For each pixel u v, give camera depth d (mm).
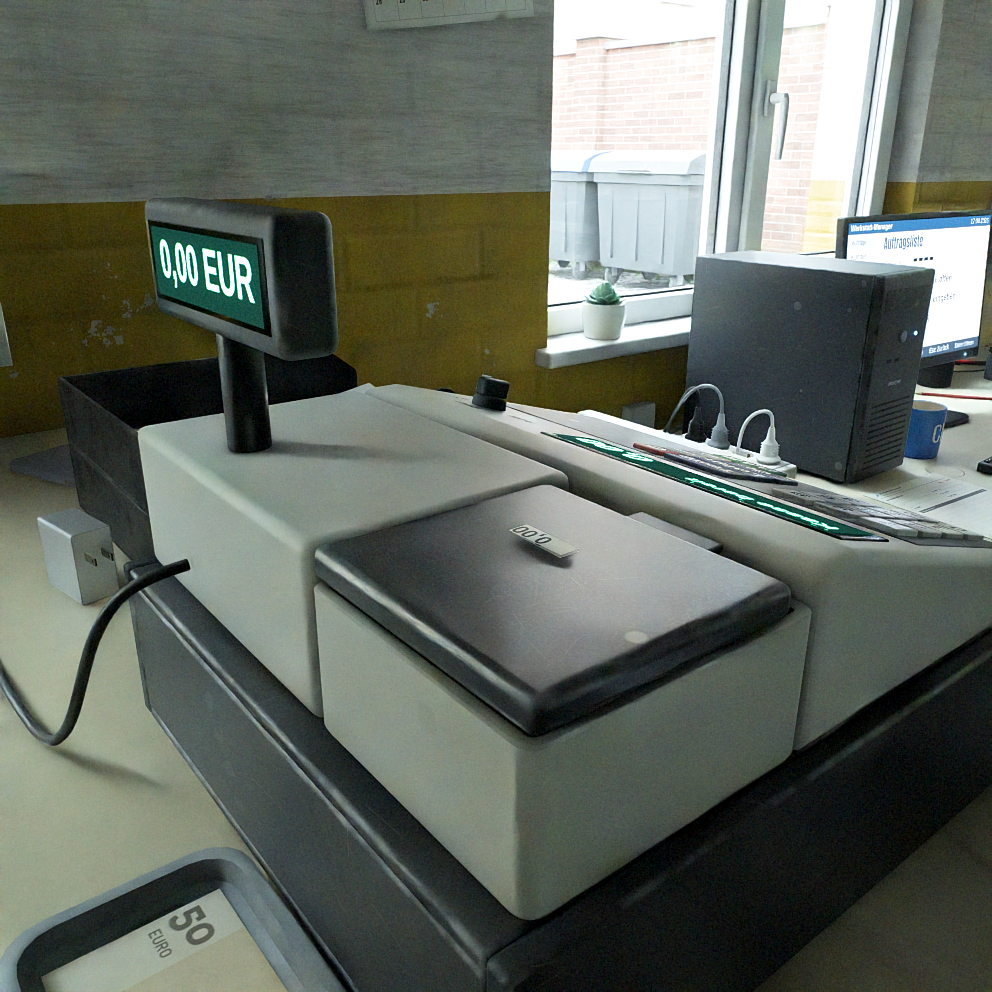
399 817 320
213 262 403
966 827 468
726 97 1867
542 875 269
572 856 275
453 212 1410
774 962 370
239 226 375
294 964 375
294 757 357
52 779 499
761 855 335
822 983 379
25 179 1037
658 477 418
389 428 488
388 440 468
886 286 1421
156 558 524
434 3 1281
